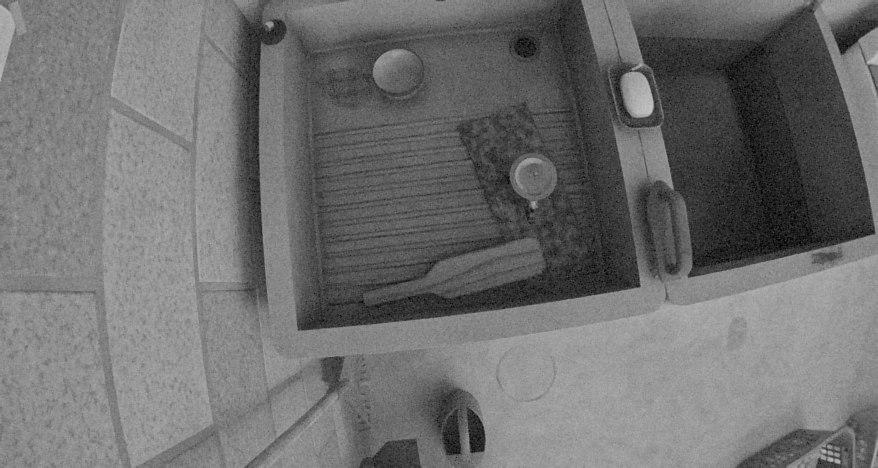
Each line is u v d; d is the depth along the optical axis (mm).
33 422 226
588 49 755
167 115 506
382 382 1502
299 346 648
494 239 836
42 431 233
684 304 663
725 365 1513
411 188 848
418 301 818
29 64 260
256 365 697
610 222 773
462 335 654
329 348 649
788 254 721
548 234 832
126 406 353
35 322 256
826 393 1487
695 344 1526
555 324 658
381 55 822
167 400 427
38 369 248
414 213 837
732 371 1509
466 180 852
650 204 649
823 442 1202
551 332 1533
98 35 356
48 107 289
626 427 1481
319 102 872
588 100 801
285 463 723
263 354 739
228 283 649
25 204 260
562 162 859
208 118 627
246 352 668
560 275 821
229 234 673
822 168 840
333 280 822
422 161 856
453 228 838
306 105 854
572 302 663
